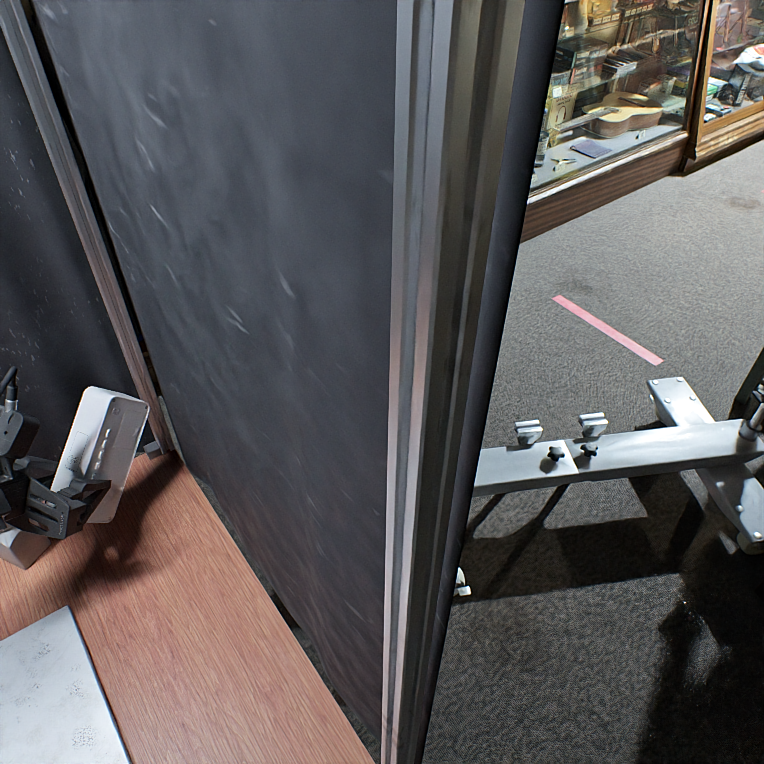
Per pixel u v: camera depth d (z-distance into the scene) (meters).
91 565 0.820
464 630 1.595
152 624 0.764
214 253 0.411
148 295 0.668
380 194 0.225
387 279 0.247
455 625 1.605
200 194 0.383
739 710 1.463
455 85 0.132
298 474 0.477
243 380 0.487
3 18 0.541
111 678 0.718
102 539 0.848
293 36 0.224
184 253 0.465
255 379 0.463
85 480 0.739
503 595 1.664
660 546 1.772
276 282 0.348
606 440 1.790
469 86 0.134
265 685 0.714
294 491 0.514
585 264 2.790
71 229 0.703
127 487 0.910
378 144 0.213
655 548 1.767
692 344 2.402
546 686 1.498
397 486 0.246
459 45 0.127
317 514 0.465
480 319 0.210
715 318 2.518
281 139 0.266
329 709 0.696
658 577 1.704
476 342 0.218
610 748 1.404
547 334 2.441
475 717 1.449
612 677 1.515
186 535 0.853
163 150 0.403
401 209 0.164
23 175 0.644
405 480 0.246
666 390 2.007
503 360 2.331
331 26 0.204
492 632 1.592
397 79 0.144
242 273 0.389
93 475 0.773
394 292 0.185
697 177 3.400
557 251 2.865
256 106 0.279
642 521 1.831
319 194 0.257
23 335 0.742
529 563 1.732
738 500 1.703
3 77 0.584
